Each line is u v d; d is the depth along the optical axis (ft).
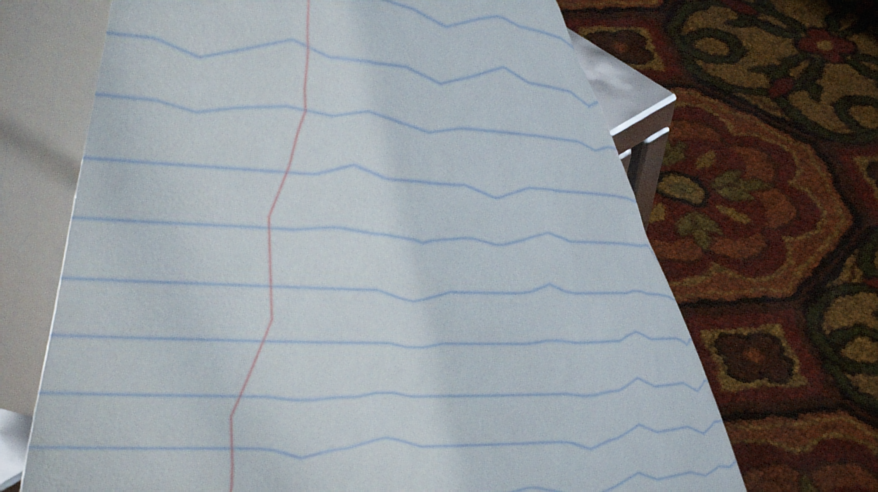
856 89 6.886
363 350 0.897
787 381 5.676
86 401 0.825
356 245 0.880
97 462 0.839
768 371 5.701
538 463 0.980
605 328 1.010
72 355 0.814
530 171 0.948
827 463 5.434
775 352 5.768
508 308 0.946
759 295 5.960
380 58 0.865
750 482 5.346
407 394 0.918
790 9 7.246
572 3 7.107
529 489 0.980
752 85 6.830
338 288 0.880
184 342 0.841
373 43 0.860
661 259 6.041
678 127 6.587
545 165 0.959
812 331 5.859
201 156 0.817
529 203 0.949
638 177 2.571
